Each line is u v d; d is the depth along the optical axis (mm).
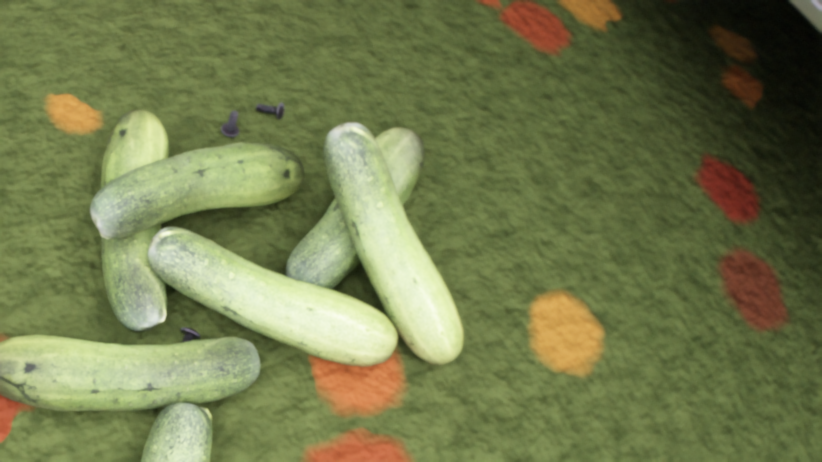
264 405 479
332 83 585
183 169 465
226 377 451
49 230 533
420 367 487
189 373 446
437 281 453
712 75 609
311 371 487
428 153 556
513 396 477
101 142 563
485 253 520
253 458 466
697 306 502
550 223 531
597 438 463
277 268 517
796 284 510
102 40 608
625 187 546
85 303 509
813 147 574
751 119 586
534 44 612
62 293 513
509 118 573
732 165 561
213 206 492
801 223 536
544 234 527
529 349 490
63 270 520
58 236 531
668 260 518
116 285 477
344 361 467
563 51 610
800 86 610
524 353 489
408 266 448
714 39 634
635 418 468
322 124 568
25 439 474
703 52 623
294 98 578
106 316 505
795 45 637
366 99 578
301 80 586
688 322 496
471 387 480
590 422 468
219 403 480
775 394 470
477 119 571
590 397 475
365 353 455
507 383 481
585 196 542
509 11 630
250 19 617
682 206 540
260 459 465
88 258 523
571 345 490
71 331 502
